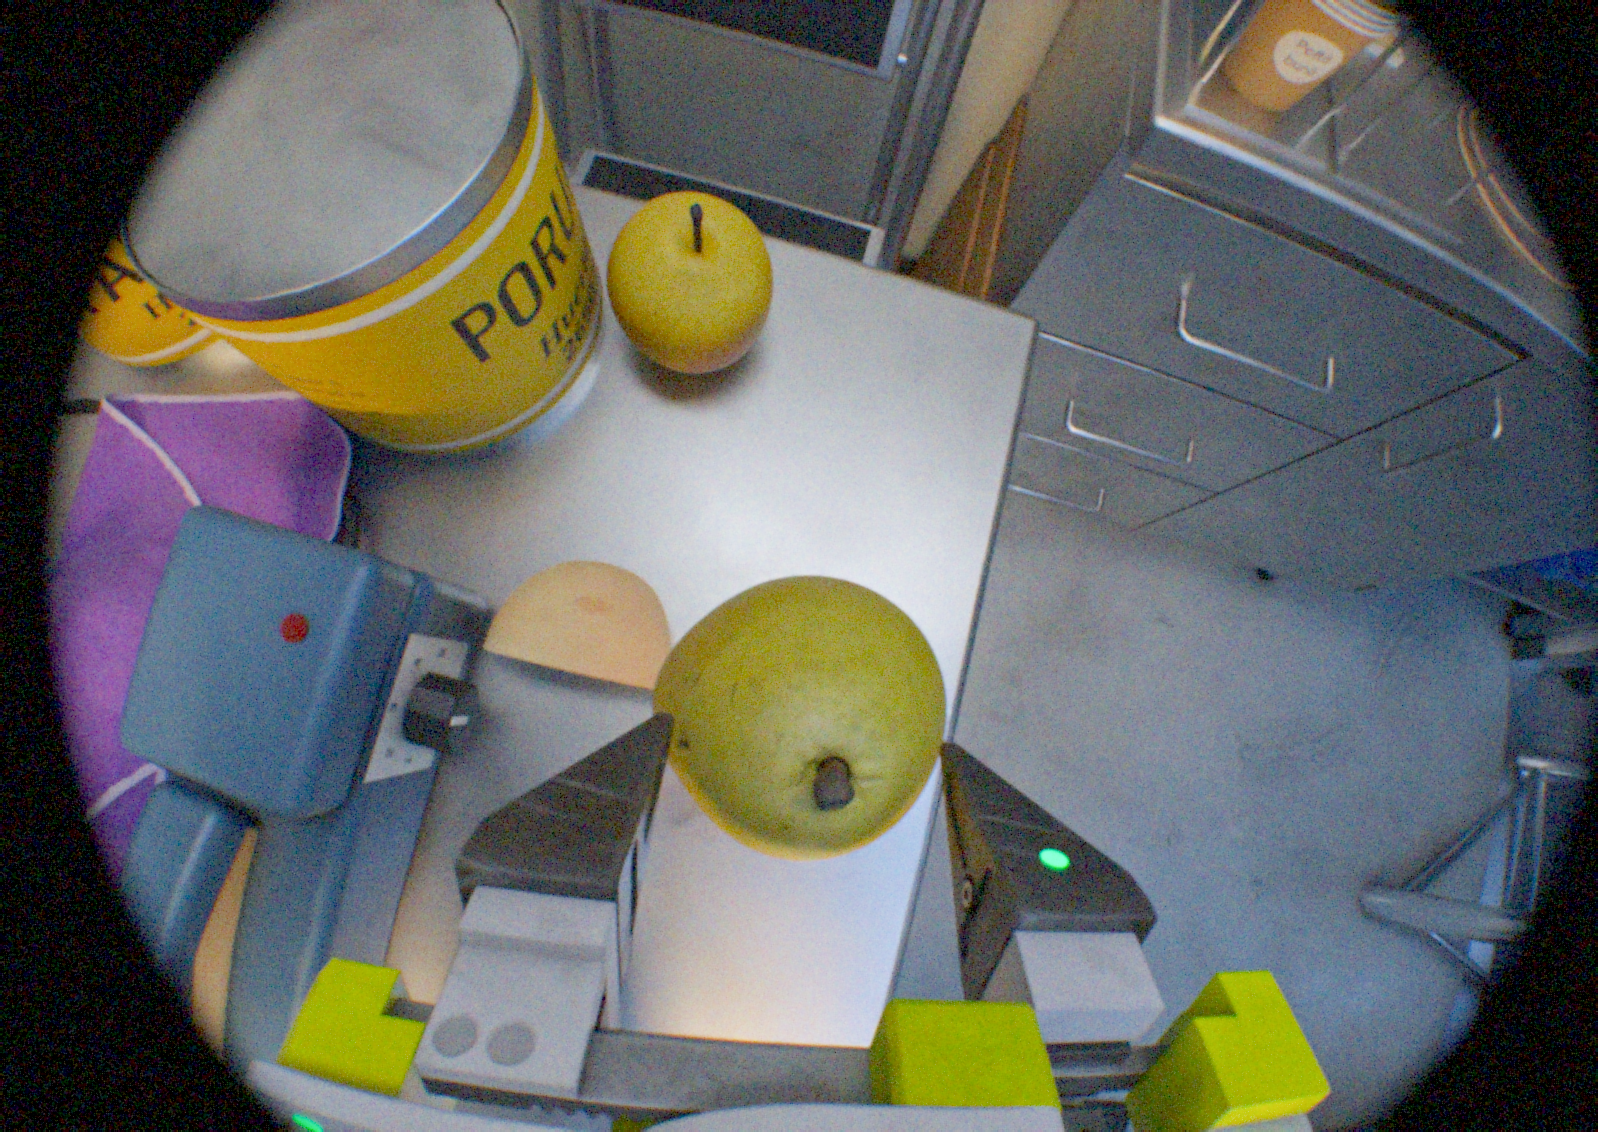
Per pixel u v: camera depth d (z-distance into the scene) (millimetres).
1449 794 1312
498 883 103
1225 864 1227
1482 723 1353
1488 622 1400
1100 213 513
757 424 347
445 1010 88
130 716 189
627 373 344
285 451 311
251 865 217
